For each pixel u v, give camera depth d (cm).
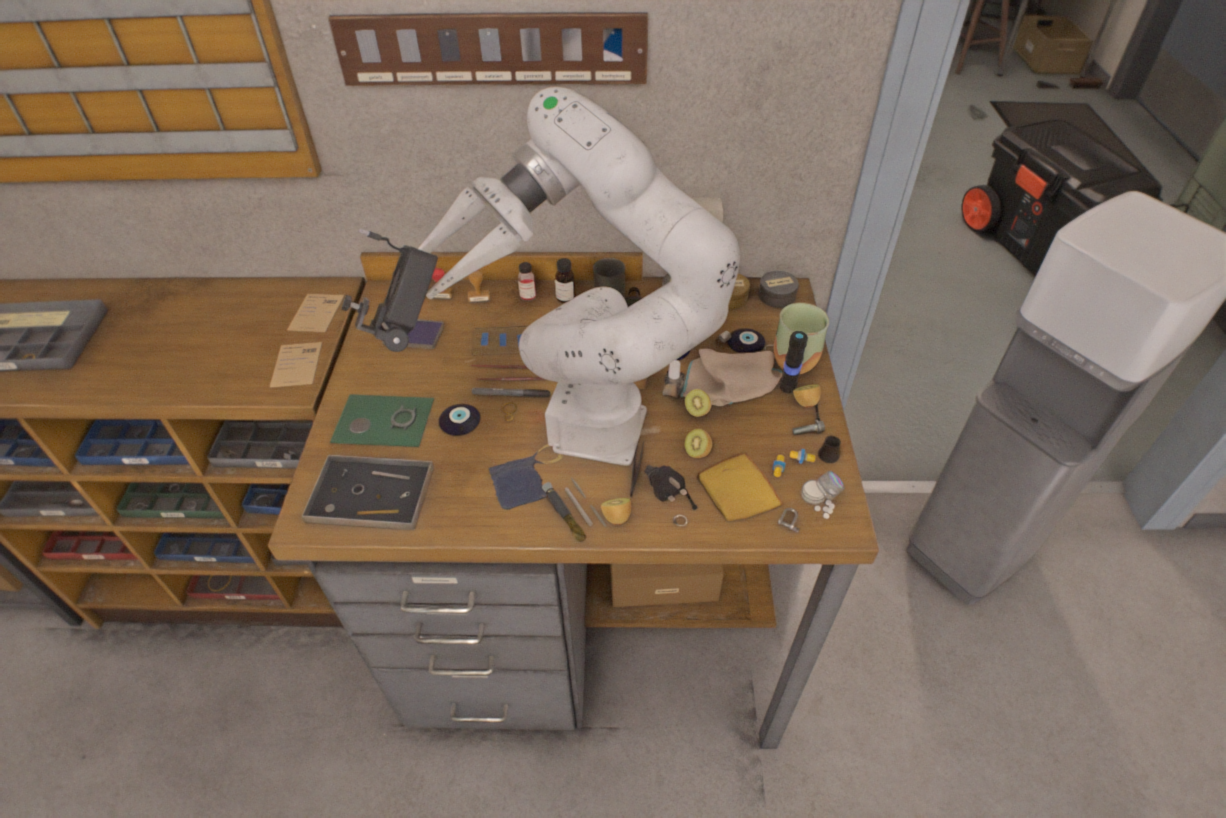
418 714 163.1
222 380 134.0
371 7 116.1
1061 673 189.0
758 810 168.3
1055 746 176.8
